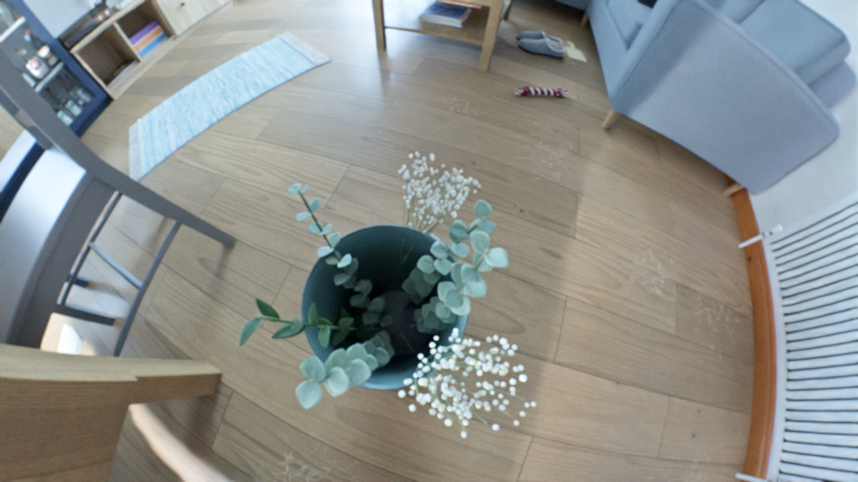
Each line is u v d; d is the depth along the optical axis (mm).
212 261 684
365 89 967
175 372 418
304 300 319
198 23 1459
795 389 311
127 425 477
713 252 693
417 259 423
